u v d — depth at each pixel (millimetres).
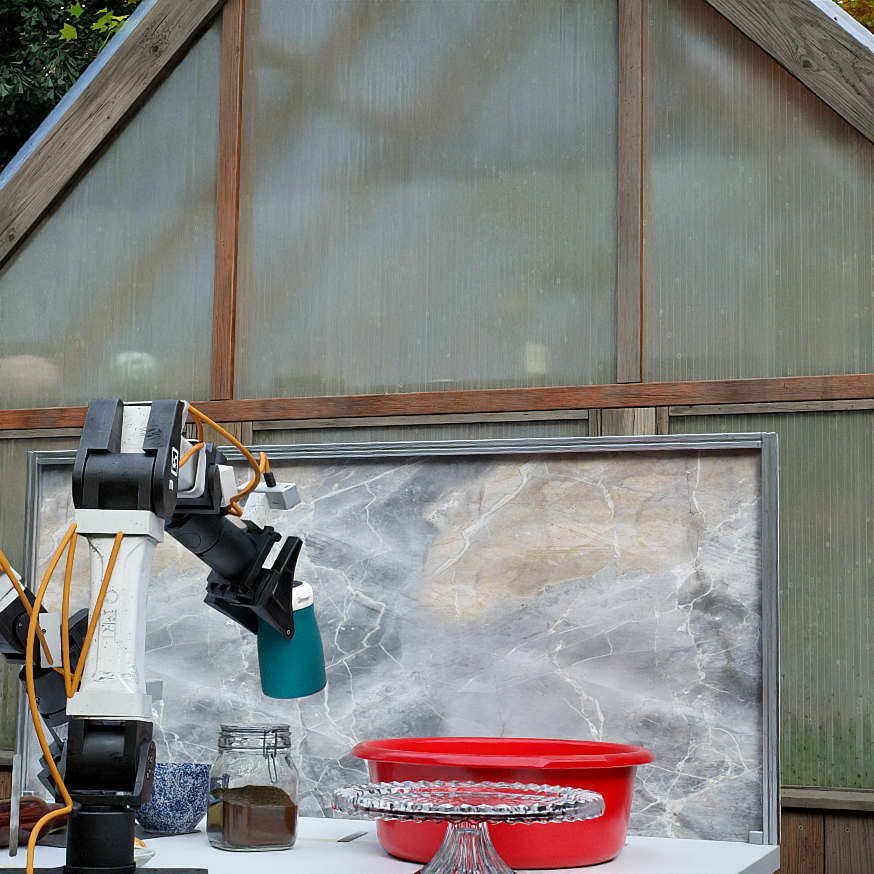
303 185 2956
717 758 2435
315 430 2894
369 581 2653
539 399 2735
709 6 2714
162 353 3026
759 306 2629
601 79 2770
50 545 2863
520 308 2778
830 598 2539
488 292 2803
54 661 1899
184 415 1732
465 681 2580
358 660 2645
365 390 2867
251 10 3036
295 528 2708
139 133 3097
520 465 2588
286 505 2022
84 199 3126
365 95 2930
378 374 2861
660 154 2717
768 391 2596
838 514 2549
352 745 2632
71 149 3110
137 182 3086
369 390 2864
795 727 2537
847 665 2519
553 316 2755
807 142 2630
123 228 3087
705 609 2465
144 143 3090
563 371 2738
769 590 2421
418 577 2626
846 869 2458
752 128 2665
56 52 20553
